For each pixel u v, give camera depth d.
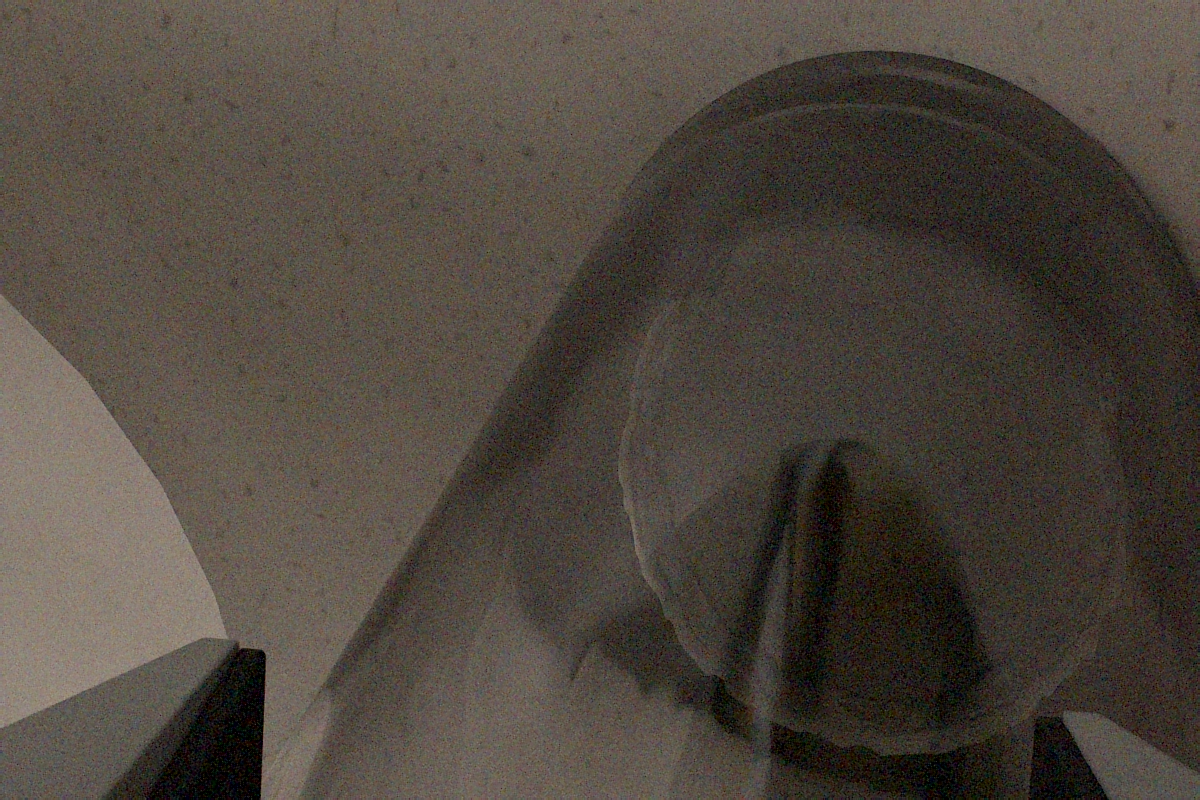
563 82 0.324
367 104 0.333
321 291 0.345
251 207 0.343
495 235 0.335
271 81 0.335
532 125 0.327
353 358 0.347
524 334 0.339
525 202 0.332
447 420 0.347
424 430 0.349
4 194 0.352
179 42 0.336
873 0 0.309
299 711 0.372
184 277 0.350
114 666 0.587
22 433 0.570
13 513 0.579
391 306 0.343
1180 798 0.128
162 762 0.124
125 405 0.360
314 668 0.369
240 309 0.349
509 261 0.336
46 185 0.350
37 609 0.588
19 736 0.120
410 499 0.353
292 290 0.346
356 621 0.364
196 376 0.355
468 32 0.325
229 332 0.351
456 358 0.343
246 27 0.333
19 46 0.343
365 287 0.343
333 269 0.343
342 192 0.338
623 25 0.319
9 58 0.344
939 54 0.310
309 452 0.355
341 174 0.337
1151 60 0.303
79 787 0.112
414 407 0.348
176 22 0.335
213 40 0.335
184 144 0.342
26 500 0.577
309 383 0.351
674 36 0.318
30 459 0.572
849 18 0.311
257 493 0.360
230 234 0.345
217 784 0.132
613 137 0.325
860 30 0.311
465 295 0.339
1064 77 0.306
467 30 0.325
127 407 0.360
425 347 0.344
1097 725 0.145
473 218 0.335
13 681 0.598
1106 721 0.146
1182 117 0.304
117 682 0.134
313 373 0.350
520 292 0.337
